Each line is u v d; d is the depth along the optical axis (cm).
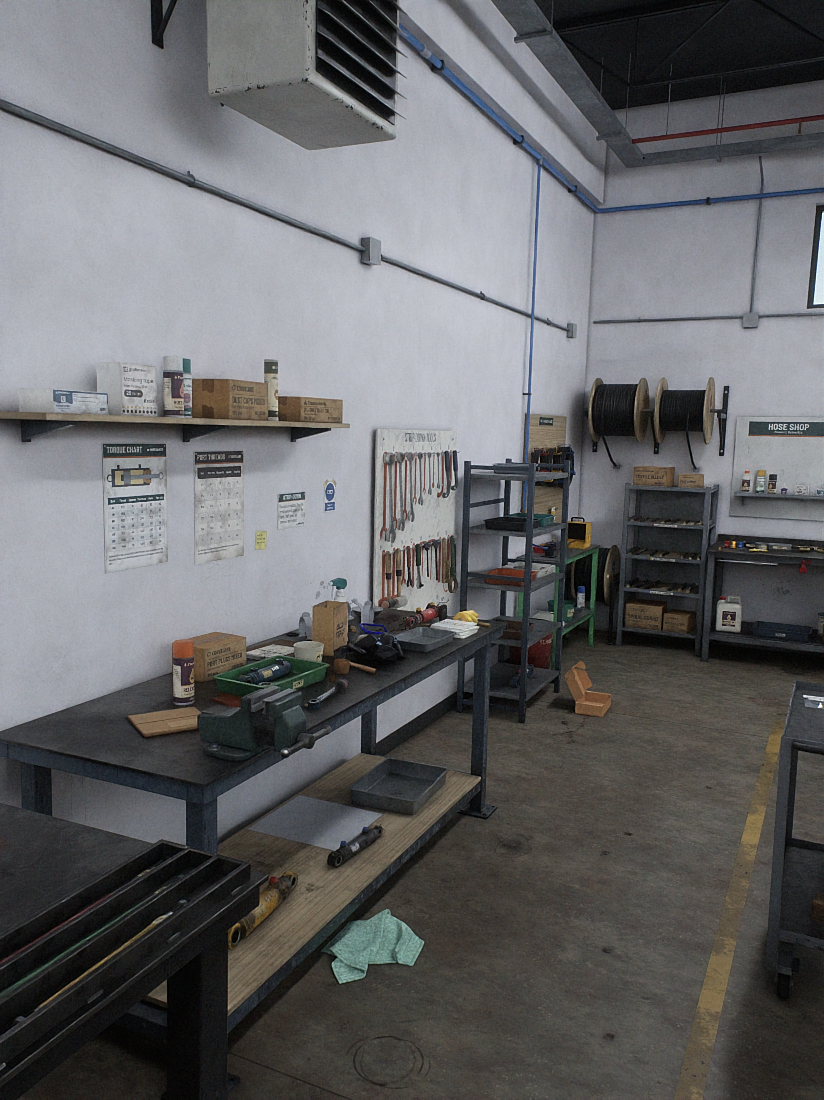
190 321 324.6
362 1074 253.3
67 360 275.9
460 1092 247.6
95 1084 248.3
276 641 370.6
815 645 689.6
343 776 416.9
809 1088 254.0
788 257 726.3
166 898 165.1
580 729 547.7
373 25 302.1
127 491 302.4
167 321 313.9
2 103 247.0
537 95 611.2
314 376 401.6
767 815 431.7
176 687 284.6
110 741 251.5
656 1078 255.3
